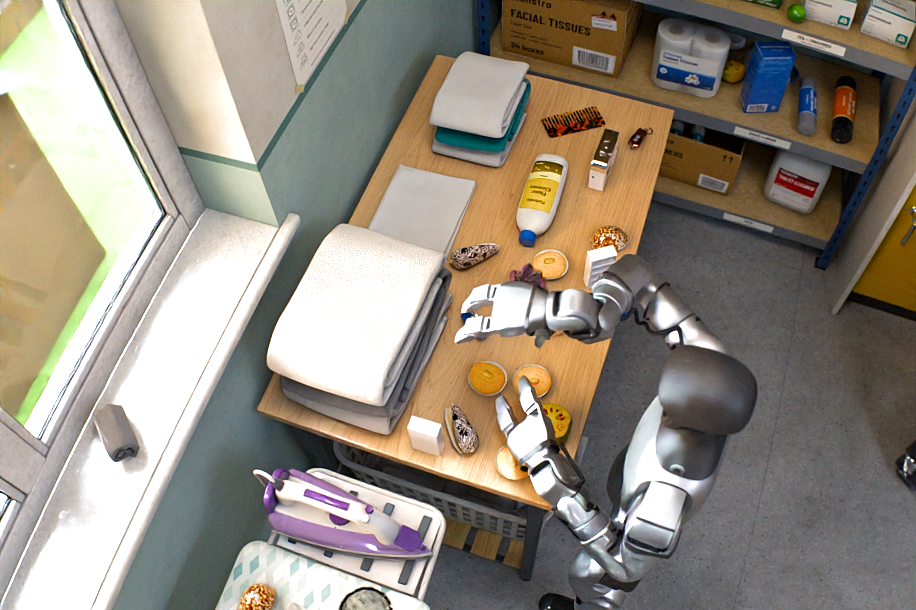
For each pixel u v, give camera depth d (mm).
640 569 1304
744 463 2378
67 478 1319
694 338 1326
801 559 2221
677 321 1339
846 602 2144
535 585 2247
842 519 2267
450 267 1753
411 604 1375
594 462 2412
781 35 1969
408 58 1940
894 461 2339
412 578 1422
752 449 2397
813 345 2550
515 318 1283
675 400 1104
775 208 2633
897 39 1889
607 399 2506
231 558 1737
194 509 1504
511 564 2148
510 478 1512
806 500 2306
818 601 2155
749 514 2301
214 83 1226
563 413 1544
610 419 2474
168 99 1303
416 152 1908
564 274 1716
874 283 2433
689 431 1196
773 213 2623
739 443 2410
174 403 1379
